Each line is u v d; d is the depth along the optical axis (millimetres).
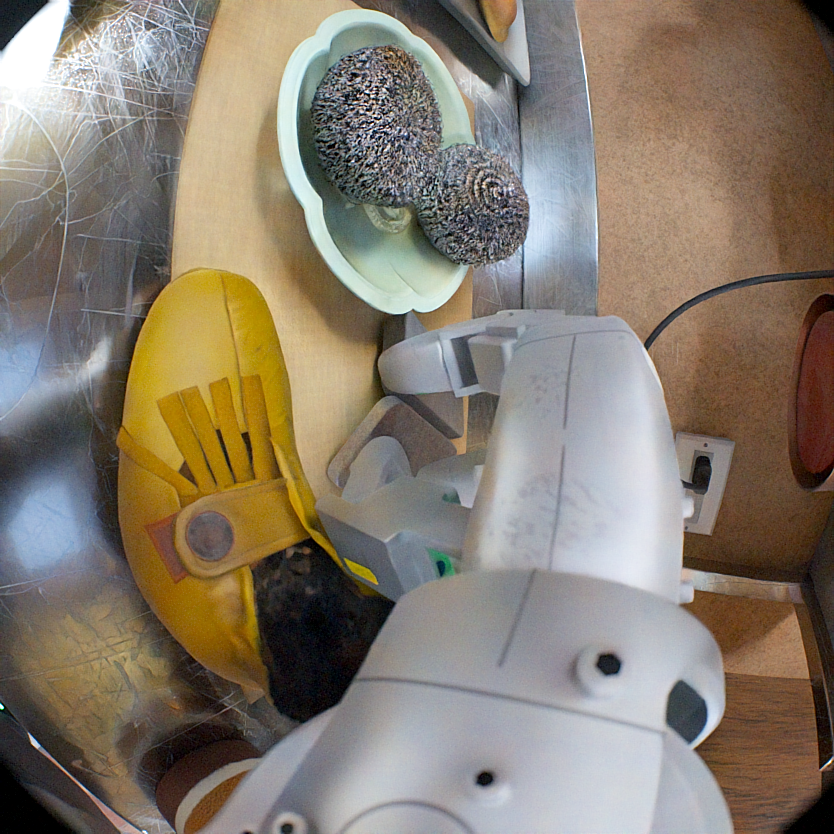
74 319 101
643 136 358
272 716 196
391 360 164
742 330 356
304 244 183
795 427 243
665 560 52
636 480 58
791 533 353
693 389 401
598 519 56
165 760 126
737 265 343
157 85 100
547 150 406
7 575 79
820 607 271
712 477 383
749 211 318
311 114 140
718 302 365
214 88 119
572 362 81
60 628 95
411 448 246
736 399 375
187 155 120
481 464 170
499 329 134
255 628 96
